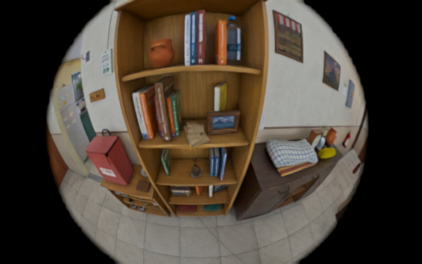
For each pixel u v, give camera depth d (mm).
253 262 522
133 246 603
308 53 492
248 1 227
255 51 385
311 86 636
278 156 622
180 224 1002
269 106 730
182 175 770
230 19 388
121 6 138
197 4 297
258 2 210
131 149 863
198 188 886
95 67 468
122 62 332
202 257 652
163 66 429
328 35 310
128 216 945
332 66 485
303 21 336
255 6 243
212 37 490
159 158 836
